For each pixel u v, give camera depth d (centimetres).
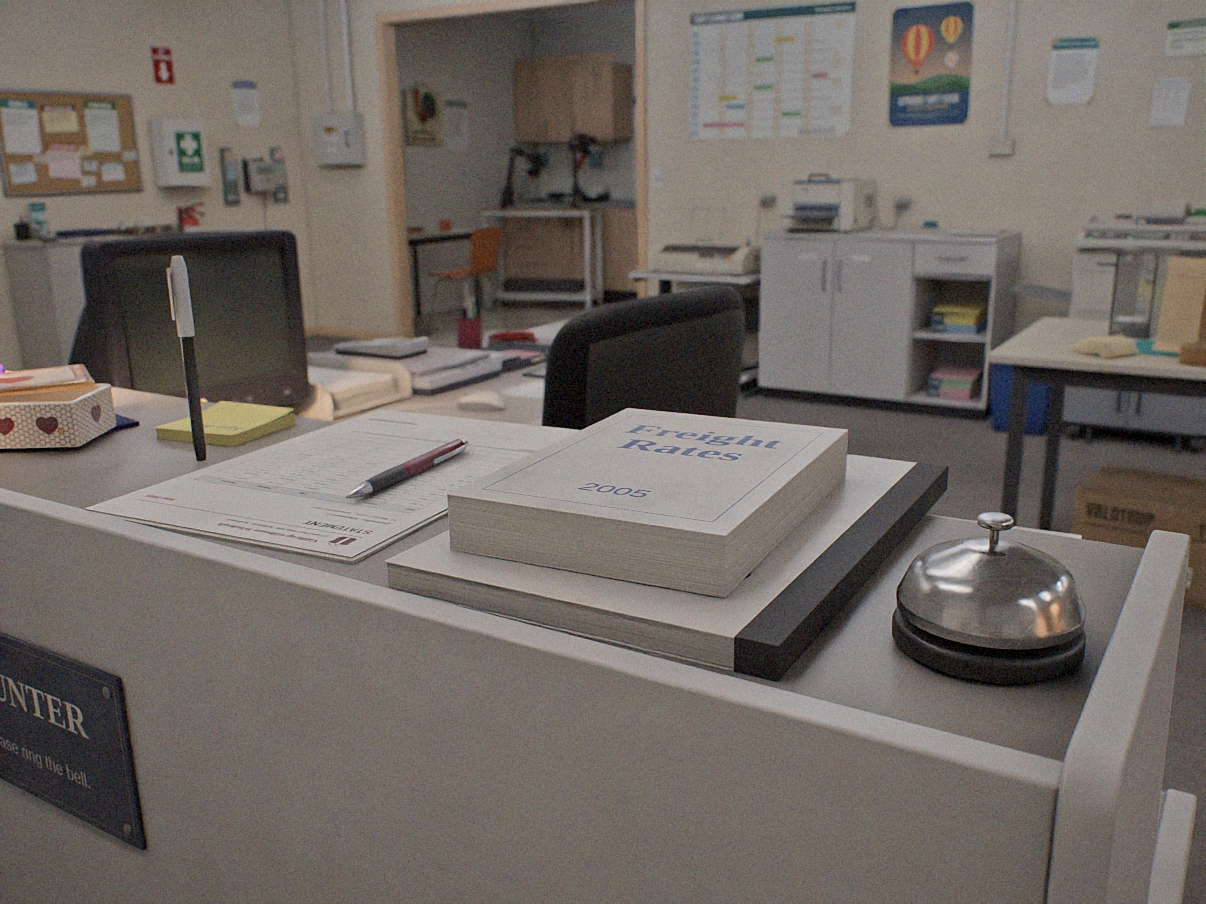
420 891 54.5
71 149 649.1
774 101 599.8
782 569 51.9
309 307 826.2
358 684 53.3
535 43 1017.7
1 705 73.4
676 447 62.3
